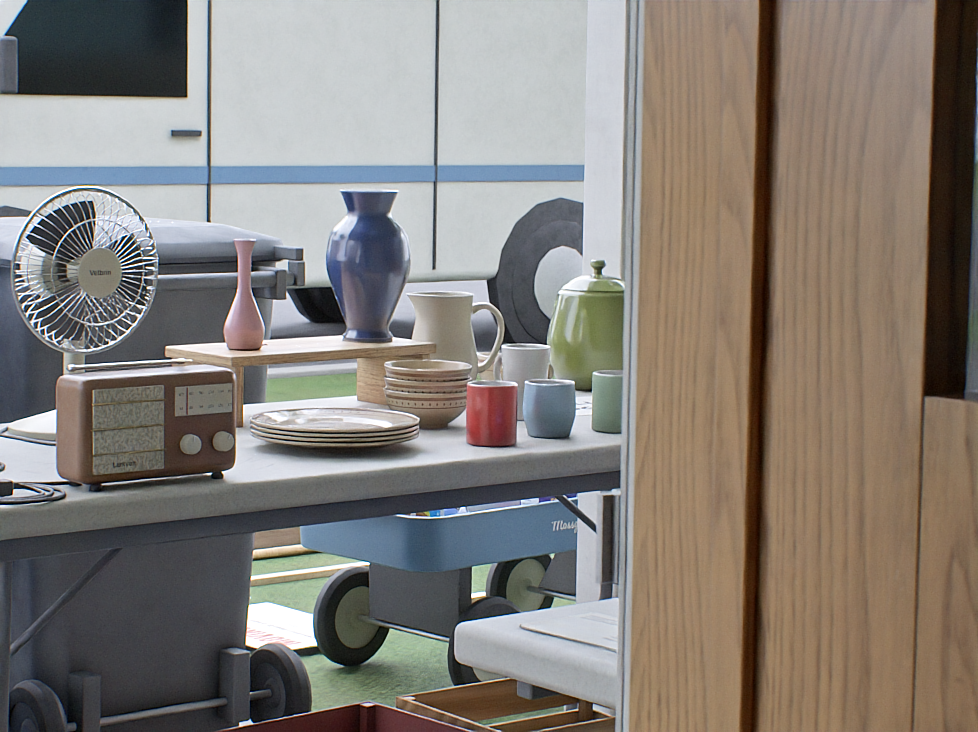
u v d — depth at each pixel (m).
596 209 4.931
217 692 4.806
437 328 4.370
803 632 1.399
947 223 1.327
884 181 1.338
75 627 4.575
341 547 5.252
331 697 5.246
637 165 1.568
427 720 4.079
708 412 1.520
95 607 4.598
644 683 1.578
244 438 3.893
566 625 2.506
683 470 1.540
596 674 2.358
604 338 4.571
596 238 4.935
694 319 1.526
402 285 4.266
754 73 1.460
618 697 1.615
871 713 1.364
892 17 1.328
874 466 1.353
